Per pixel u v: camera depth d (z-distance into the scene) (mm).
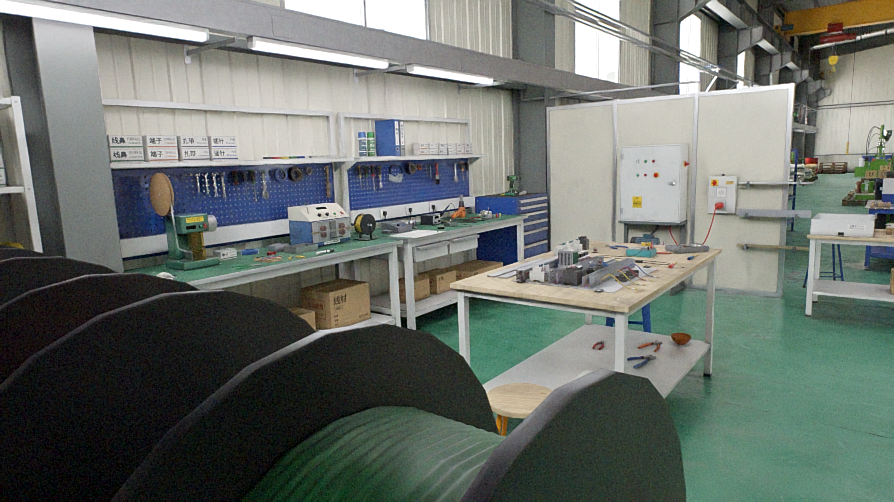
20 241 3097
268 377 136
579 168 6502
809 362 3764
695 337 4352
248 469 134
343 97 4841
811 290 4733
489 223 5361
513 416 2182
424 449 135
